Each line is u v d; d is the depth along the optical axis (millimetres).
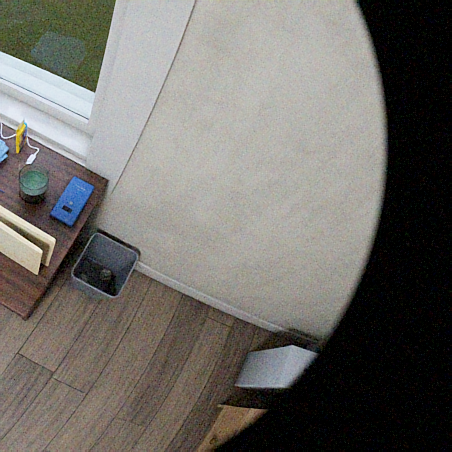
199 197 798
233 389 947
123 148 813
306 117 444
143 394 1007
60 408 987
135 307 1257
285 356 760
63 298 1287
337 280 611
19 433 907
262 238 744
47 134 1007
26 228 646
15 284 765
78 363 1114
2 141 986
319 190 512
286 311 917
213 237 883
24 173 886
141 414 945
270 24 389
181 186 812
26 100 1063
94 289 1084
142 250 1207
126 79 650
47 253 705
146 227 1064
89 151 907
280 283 824
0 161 941
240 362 1032
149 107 668
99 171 948
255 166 609
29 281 771
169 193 862
